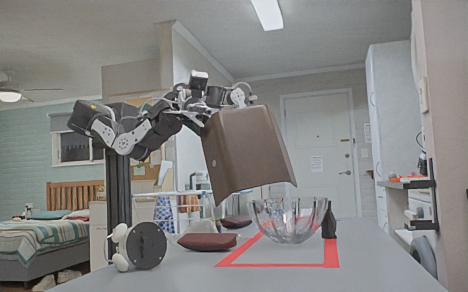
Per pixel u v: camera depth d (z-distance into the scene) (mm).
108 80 3557
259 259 955
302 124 5120
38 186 6103
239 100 1461
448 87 1282
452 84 1279
